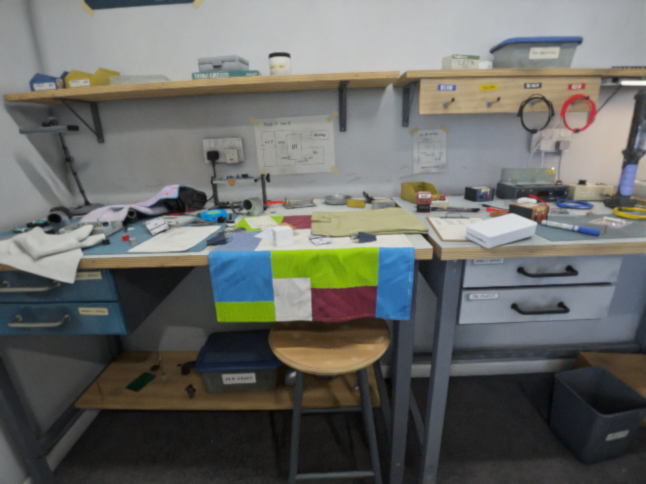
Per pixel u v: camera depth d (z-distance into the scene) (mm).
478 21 1114
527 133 1228
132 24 1129
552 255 726
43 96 1002
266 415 1388
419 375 1570
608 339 1512
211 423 1354
